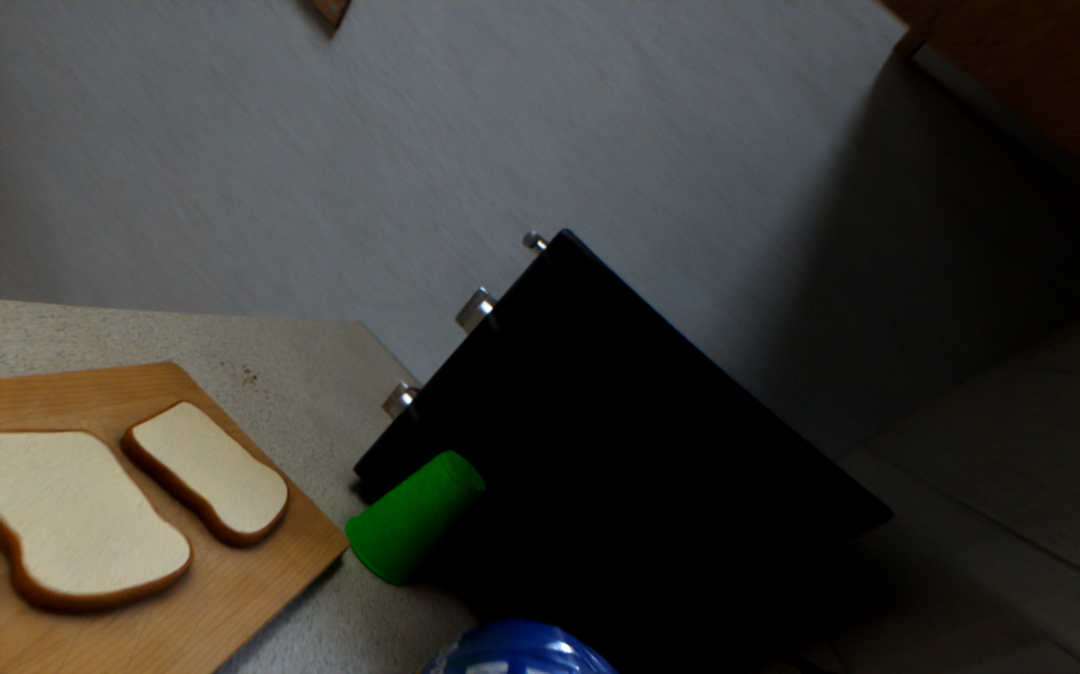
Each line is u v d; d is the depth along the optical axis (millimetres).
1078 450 514
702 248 809
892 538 577
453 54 860
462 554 577
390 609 515
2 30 1168
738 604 666
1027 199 698
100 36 1083
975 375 749
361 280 1007
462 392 526
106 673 284
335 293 1034
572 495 514
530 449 516
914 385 772
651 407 469
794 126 745
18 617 275
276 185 1022
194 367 574
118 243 1203
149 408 446
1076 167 649
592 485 505
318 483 581
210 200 1084
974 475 577
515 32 825
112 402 423
